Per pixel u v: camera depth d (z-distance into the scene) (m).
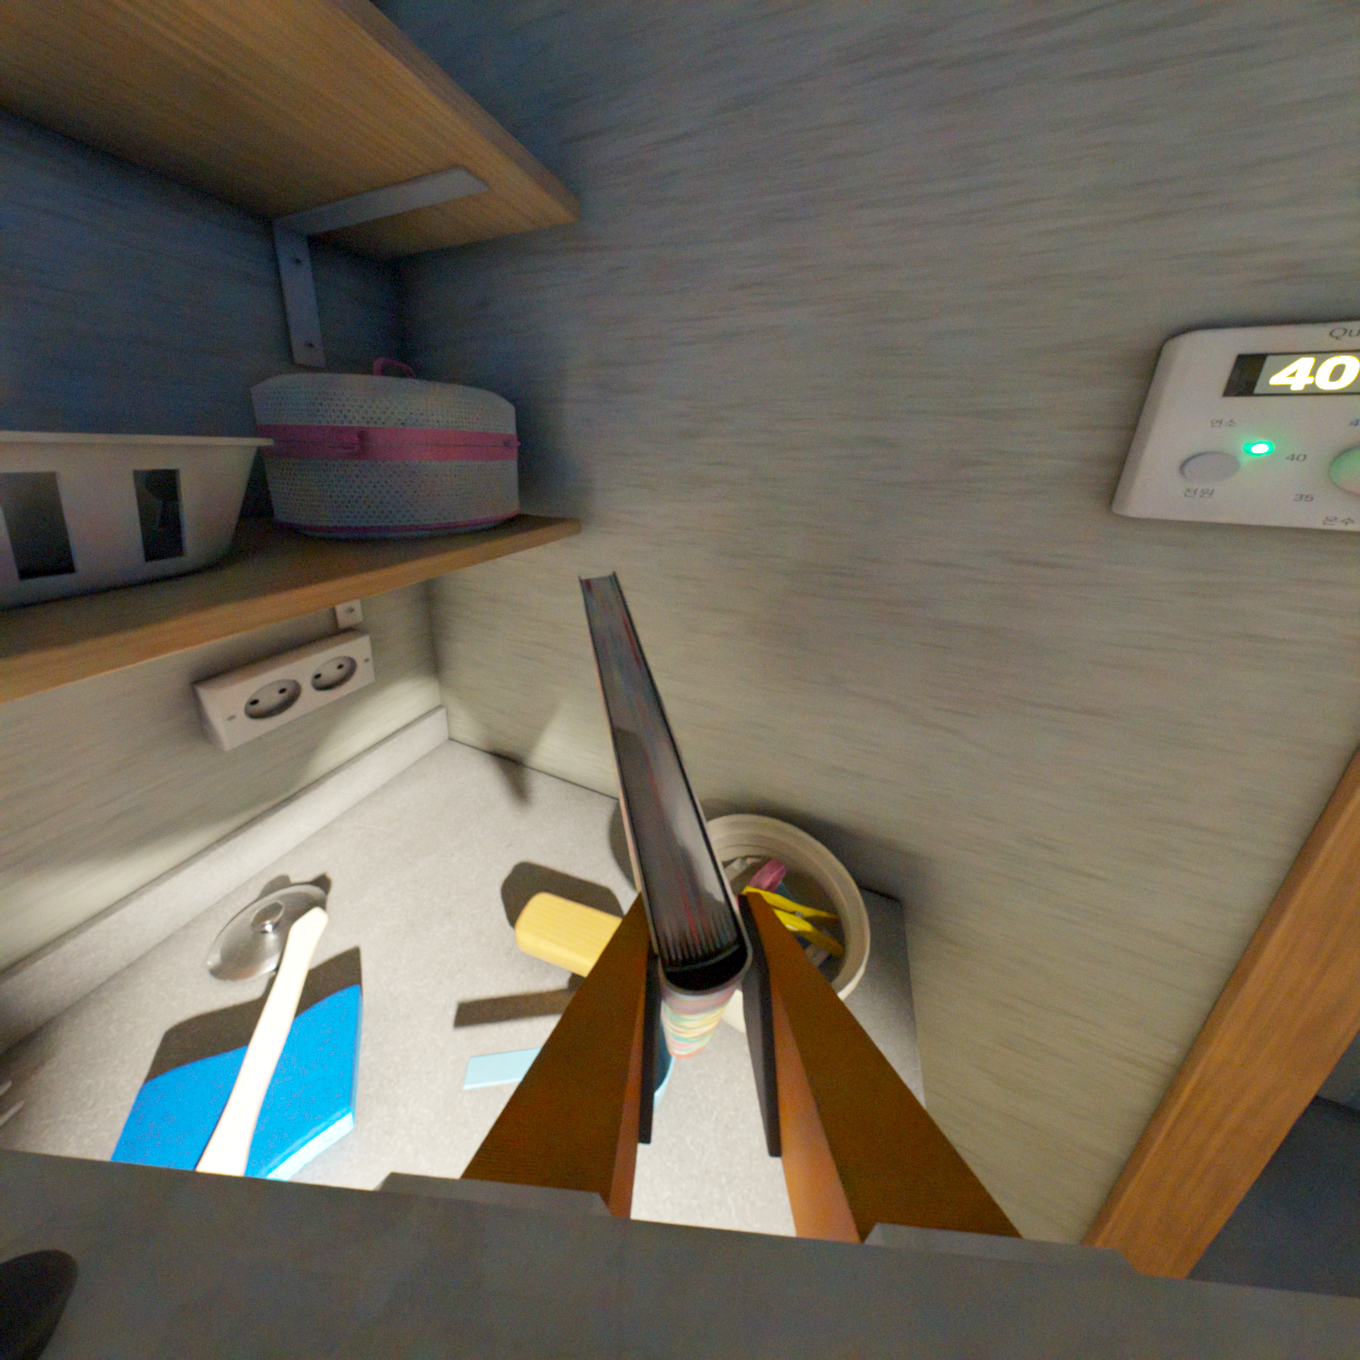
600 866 0.391
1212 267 0.224
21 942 0.272
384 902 0.356
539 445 0.407
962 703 0.317
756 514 0.344
